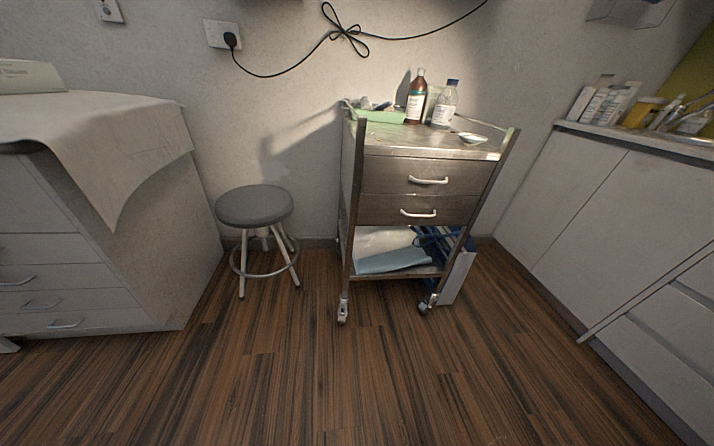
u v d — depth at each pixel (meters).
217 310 1.048
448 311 1.156
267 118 0.986
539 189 1.261
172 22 0.772
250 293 1.141
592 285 1.014
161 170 0.829
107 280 0.671
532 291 1.324
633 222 0.880
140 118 0.680
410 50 0.903
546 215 1.221
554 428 0.789
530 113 1.119
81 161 0.491
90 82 0.840
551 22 0.905
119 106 0.622
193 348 0.902
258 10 0.780
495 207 1.466
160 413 0.730
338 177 1.199
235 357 0.888
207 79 0.878
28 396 0.736
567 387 0.904
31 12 0.719
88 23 0.749
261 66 0.874
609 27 0.940
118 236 0.654
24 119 0.458
